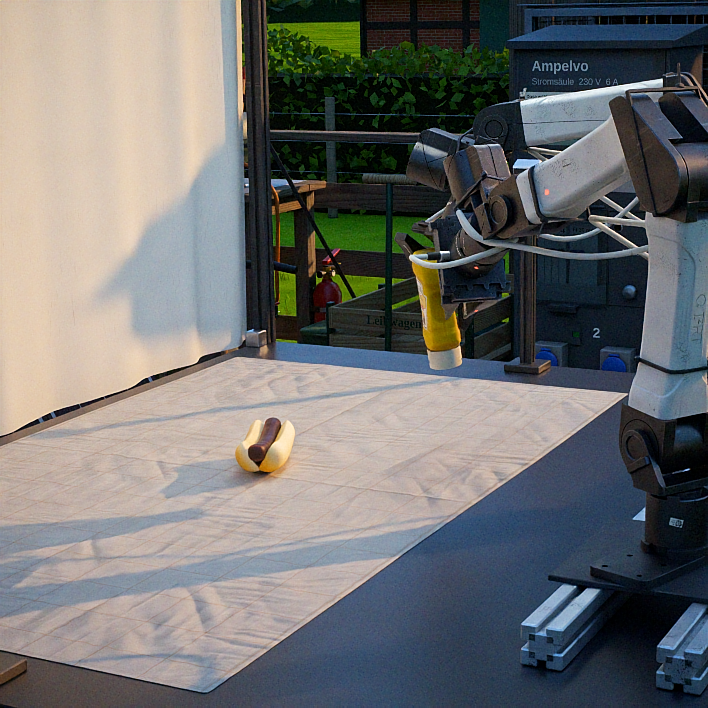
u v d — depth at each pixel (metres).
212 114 2.699
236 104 2.753
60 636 1.516
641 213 3.683
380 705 1.355
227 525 1.837
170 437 2.221
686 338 1.501
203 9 2.650
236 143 2.760
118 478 2.031
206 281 2.737
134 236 2.522
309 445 2.169
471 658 1.450
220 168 2.729
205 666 1.441
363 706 1.354
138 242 2.538
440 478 2.006
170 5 2.549
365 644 1.487
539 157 2.017
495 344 5.286
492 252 1.724
